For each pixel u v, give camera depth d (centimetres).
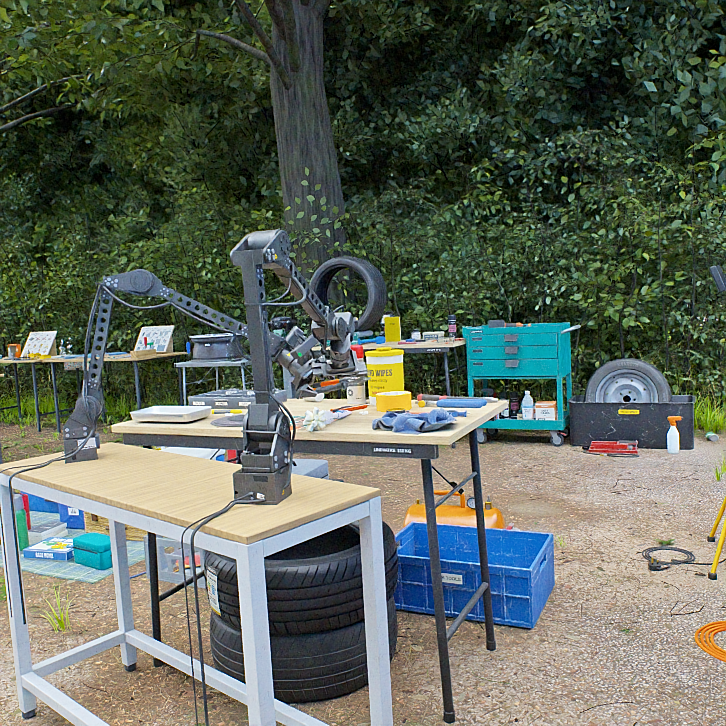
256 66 886.0
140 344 742.7
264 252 145.3
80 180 1376.5
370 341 578.7
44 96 1294.6
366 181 1055.6
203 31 861.8
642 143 794.7
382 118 994.0
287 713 179.5
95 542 329.6
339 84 918.7
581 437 530.9
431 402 228.4
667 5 686.2
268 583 202.6
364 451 189.9
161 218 1227.7
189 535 139.3
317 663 205.8
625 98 847.9
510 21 929.6
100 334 202.7
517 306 745.6
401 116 876.0
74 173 1334.9
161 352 724.1
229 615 210.0
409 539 299.1
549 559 271.5
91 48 846.6
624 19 752.0
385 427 191.3
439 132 835.7
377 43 913.9
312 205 715.4
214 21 1009.3
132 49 1016.8
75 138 1339.3
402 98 958.3
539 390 652.0
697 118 664.2
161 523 145.7
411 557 262.2
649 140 717.9
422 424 184.5
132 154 1202.8
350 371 201.4
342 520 145.9
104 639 226.3
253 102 900.9
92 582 311.9
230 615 209.8
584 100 896.2
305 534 138.0
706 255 608.7
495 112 937.6
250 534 128.0
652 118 710.9
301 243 722.8
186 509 146.6
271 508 143.9
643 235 603.1
